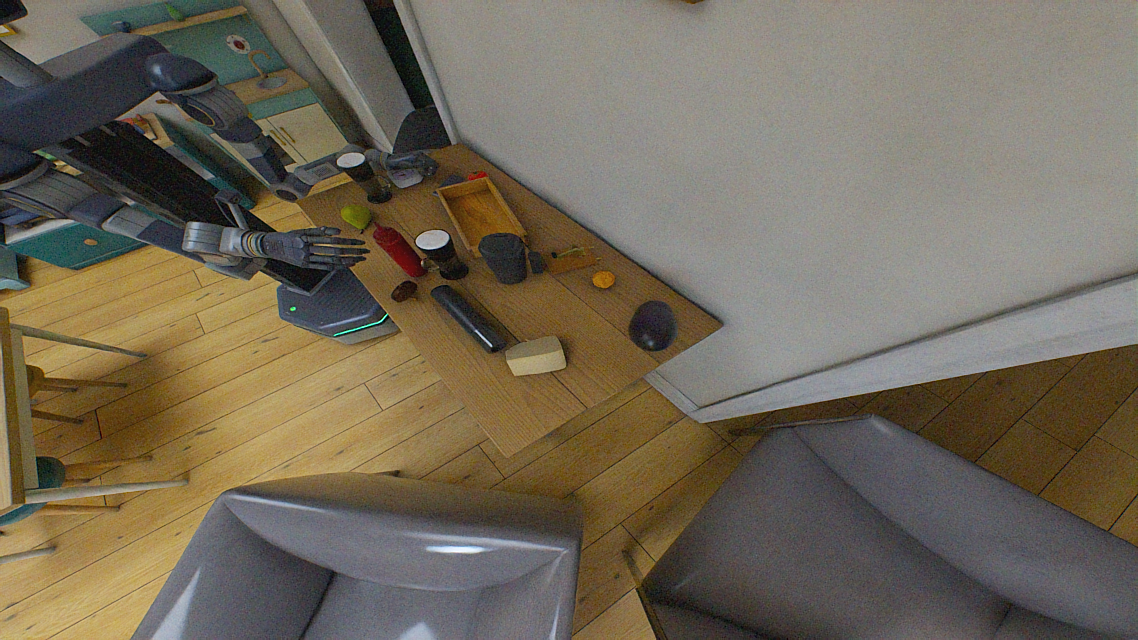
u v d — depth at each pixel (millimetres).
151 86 754
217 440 1408
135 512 1280
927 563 752
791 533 785
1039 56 248
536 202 987
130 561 1200
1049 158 277
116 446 1411
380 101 1785
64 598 1152
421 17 822
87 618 1122
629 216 762
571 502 938
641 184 660
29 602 1150
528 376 711
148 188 907
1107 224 279
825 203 431
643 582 871
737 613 731
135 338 1683
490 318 788
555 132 747
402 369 1542
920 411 1361
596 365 718
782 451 918
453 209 970
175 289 1835
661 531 1186
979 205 327
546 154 837
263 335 1663
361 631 716
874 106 334
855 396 1401
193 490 1312
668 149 554
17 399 1082
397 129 1946
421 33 875
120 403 1509
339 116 2333
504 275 787
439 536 616
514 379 709
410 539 617
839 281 493
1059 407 1348
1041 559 602
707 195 560
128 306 1788
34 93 628
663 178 606
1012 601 680
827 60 335
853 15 302
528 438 647
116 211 717
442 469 1317
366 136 2369
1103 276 300
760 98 403
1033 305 347
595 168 732
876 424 693
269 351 1616
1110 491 1196
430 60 935
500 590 631
